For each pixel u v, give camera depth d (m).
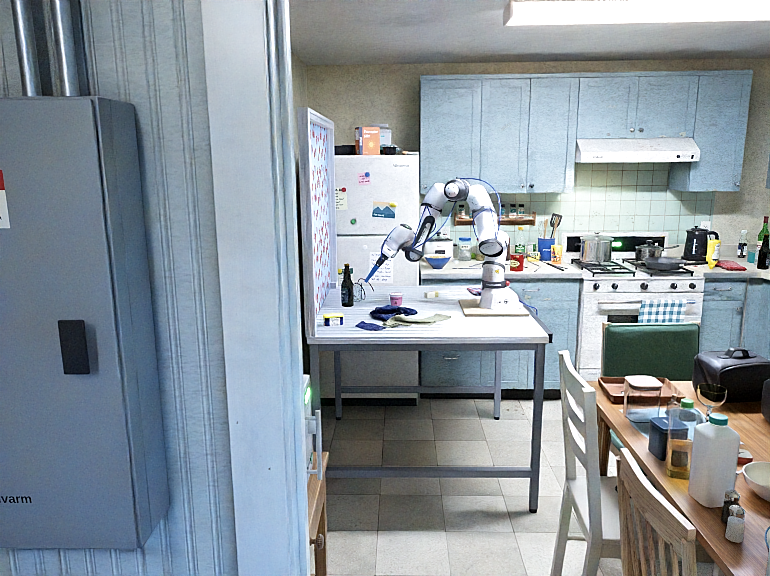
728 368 2.241
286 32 0.852
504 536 2.755
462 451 3.550
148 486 0.881
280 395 0.901
